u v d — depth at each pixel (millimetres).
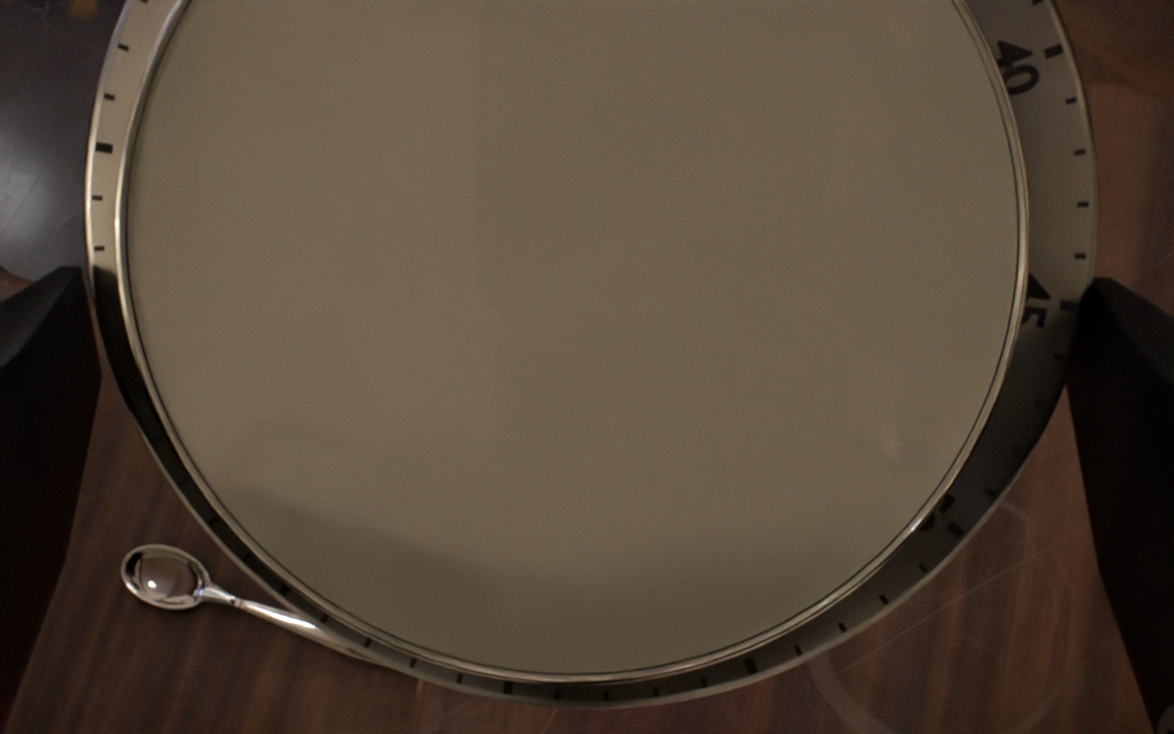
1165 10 727
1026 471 394
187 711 673
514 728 383
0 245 1174
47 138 1188
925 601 389
